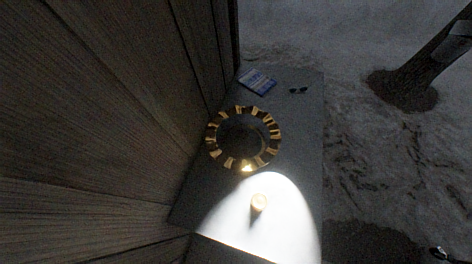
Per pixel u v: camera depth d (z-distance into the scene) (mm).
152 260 588
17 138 202
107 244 374
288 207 614
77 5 224
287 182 665
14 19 180
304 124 818
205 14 562
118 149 346
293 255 534
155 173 490
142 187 447
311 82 985
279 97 929
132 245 461
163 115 455
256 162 620
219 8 655
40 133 221
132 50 326
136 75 341
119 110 328
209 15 590
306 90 950
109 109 307
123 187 382
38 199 230
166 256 695
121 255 427
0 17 171
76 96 252
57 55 220
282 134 792
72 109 250
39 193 230
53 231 263
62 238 278
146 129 412
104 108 298
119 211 379
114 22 281
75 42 236
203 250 889
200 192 659
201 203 636
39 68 207
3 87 183
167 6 389
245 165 621
